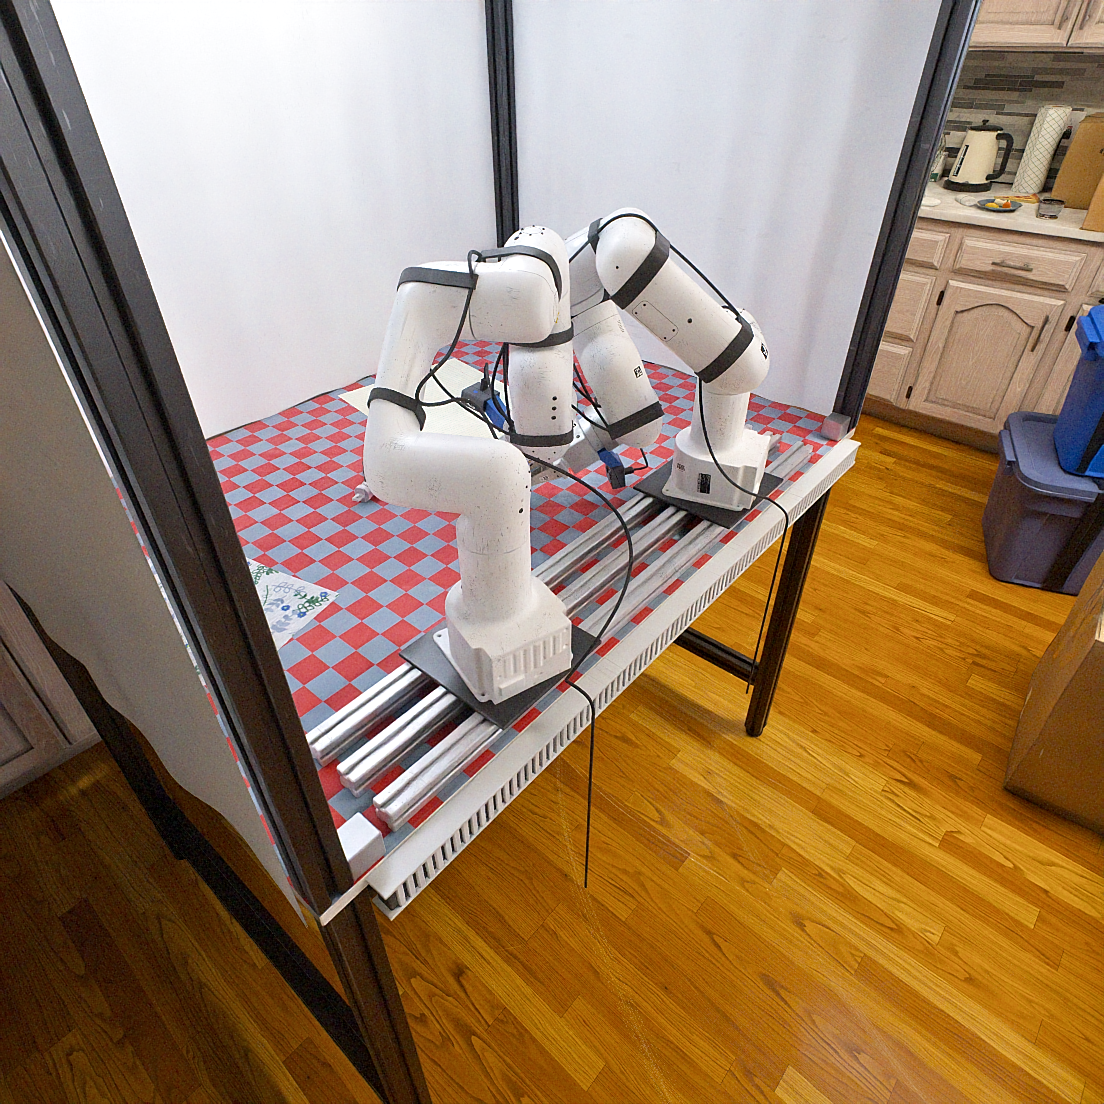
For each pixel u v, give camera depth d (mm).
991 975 1486
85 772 1879
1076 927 1562
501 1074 1352
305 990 1261
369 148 1402
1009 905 1597
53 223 309
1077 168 2699
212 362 1332
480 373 1617
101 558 526
